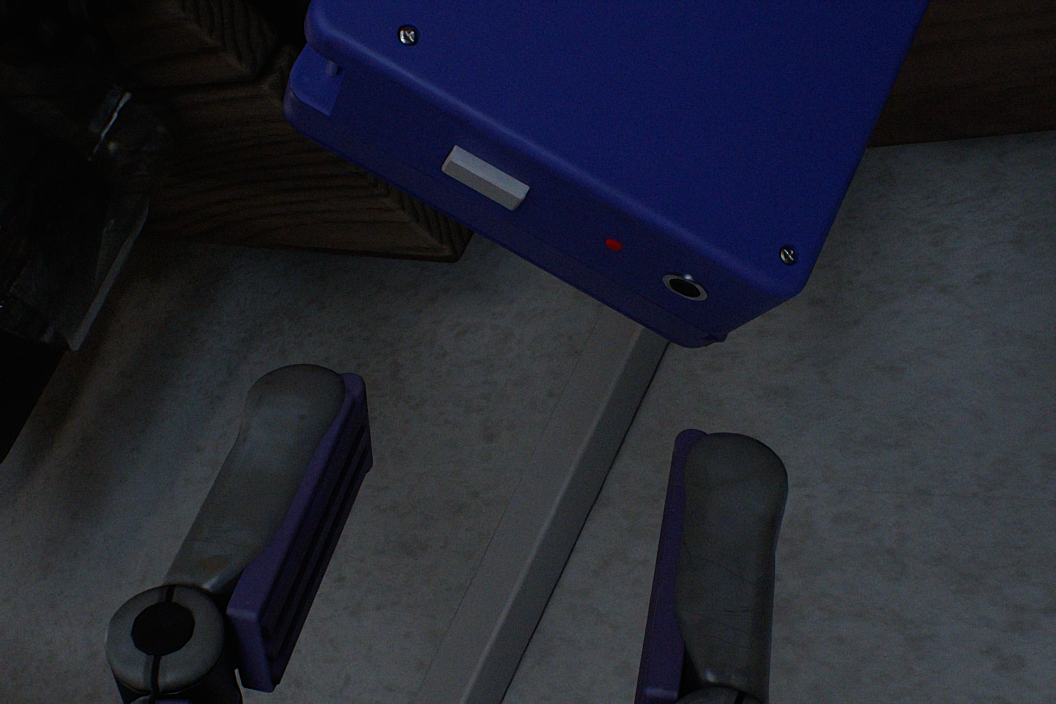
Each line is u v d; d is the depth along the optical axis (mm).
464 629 480
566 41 232
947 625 373
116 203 682
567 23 232
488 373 580
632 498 482
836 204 239
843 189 240
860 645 389
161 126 560
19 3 431
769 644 151
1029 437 387
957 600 375
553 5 232
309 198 559
